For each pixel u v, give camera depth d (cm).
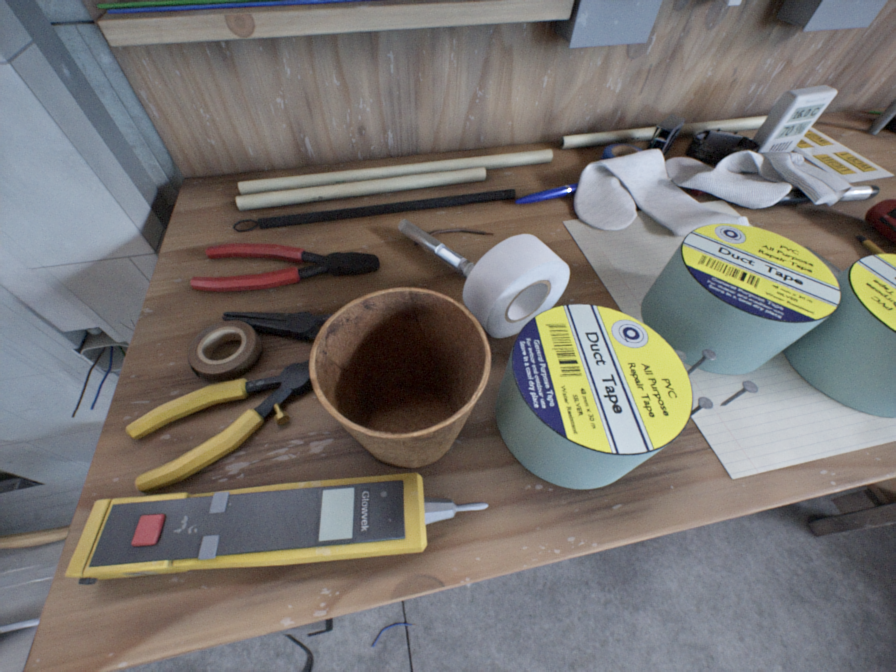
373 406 28.7
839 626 90.0
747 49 49.4
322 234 41.2
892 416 28.3
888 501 86.2
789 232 41.7
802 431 27.9
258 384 28.8
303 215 41.5
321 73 42.0
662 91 51.6
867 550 99.5
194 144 45.1
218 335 31.7
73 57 38.1
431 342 26.3
